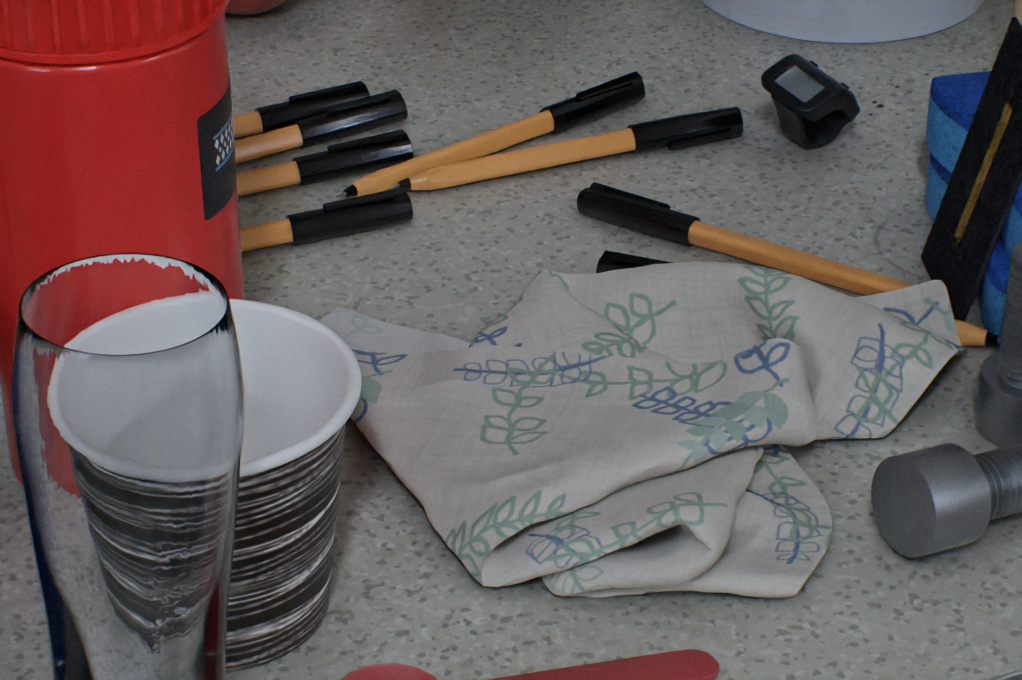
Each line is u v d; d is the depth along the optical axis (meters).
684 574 0.702
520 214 0.909
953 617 0.711
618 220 0.895
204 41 0.688
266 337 0.714
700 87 0.995
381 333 0.836
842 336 0.785
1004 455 0.740
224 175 0.716
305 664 0.695
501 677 0.674
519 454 0.748
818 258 0.865
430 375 0.792
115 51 0.667
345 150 0.929
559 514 0.726
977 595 0.720
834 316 0.791
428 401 0.780
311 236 0.887
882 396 0.781
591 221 0.904
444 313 0.851
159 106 0.683
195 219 0.708
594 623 0.709
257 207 0.914
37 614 0.714
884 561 0.733
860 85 0.996
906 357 0.786
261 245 0.883
